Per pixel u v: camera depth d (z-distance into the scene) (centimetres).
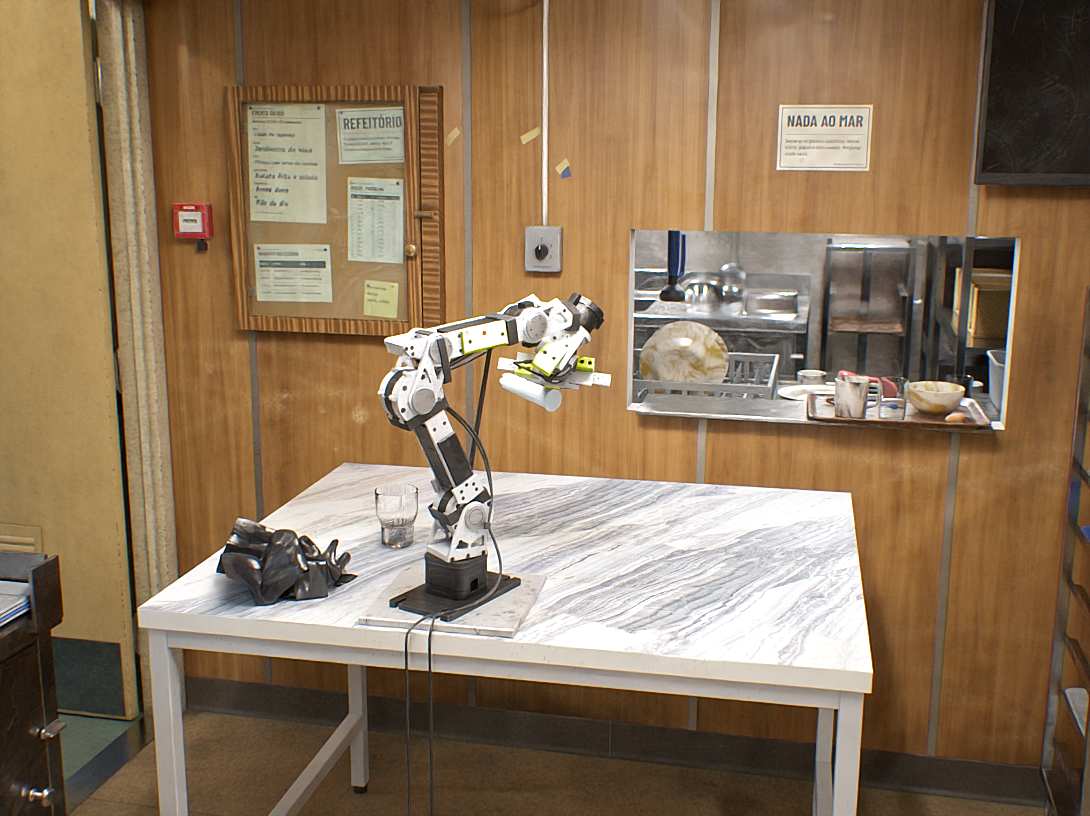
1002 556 298.2
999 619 301.5
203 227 322.1
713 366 340.7
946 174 283.2
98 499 336.2
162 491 337.3
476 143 305.9
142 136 318.2
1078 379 271.4
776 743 320.8
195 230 322.8
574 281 307.5
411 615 200.8
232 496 341.4
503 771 323.7
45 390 332.9
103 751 332.4
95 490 335.8
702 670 188.7
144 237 322.8
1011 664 303.1
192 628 205.3
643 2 290.2
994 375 346.2
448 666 198.4
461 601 204.2
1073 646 280.1
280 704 351.6
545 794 312.5
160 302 331.6
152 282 326.6
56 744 230.0
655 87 293.5
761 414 301.2
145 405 331.6
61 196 319.9
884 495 301.5
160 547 341.0
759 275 579.8
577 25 294.6
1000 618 301.3
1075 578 295.4
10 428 337.8
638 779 320.0
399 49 305.3
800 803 308.8
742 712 321.2
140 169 319.1
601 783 317.9
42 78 314.2
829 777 278.3
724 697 190.0
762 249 578.9
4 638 209.5
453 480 201.6
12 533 344.2
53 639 348.8
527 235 303.5
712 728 324.0
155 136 324.4
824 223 291.4
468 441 322.4
